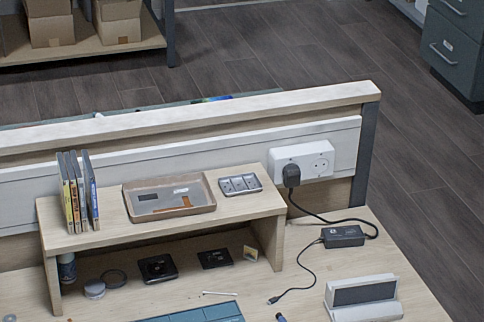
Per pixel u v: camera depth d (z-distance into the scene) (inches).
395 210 124.79
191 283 67.20
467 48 143.36
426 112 149.75
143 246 71.88
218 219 63.08
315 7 188.37
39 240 67.96
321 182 74.33
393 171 133.56
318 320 64.06
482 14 137.43
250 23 180.10
